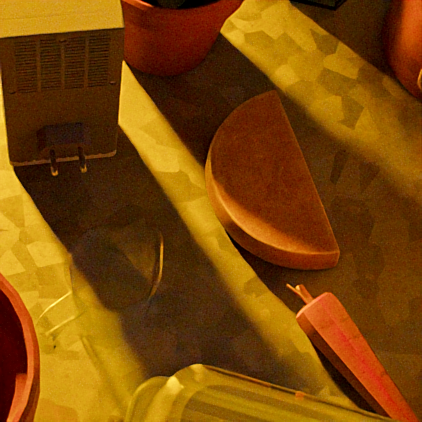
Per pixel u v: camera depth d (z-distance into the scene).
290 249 0.768
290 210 0.781
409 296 0.794
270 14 0.893
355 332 0.746
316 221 0.779
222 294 0.780
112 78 0.727
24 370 0.627
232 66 0.867
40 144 0.763
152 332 0.761
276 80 0.865
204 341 0.762
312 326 0.747
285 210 0.781
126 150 0.823
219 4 0.762
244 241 0.781
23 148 0.785
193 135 0.835
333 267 0.798
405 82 0.868
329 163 0.837
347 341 0.742
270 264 0.794
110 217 0.797
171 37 0.791
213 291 0.780
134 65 0.850
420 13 0.812
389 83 0.875
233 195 0.783
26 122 0.756
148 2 0.784
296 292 0.764
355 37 0.892
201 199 0.811
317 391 0.755
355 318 0.782
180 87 0.853
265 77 0.865
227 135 0.806
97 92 0.739
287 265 0.783
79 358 0.748
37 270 0.773
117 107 0.760
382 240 0.812
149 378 0.746
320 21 0.895
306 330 0.754
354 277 0.796
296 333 0.772
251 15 0.891
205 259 0.790
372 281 0.796
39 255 0.778
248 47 0.876
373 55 0.886
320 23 0.894
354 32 0.894
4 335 0.639
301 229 0.775
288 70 0.871
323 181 0.829
